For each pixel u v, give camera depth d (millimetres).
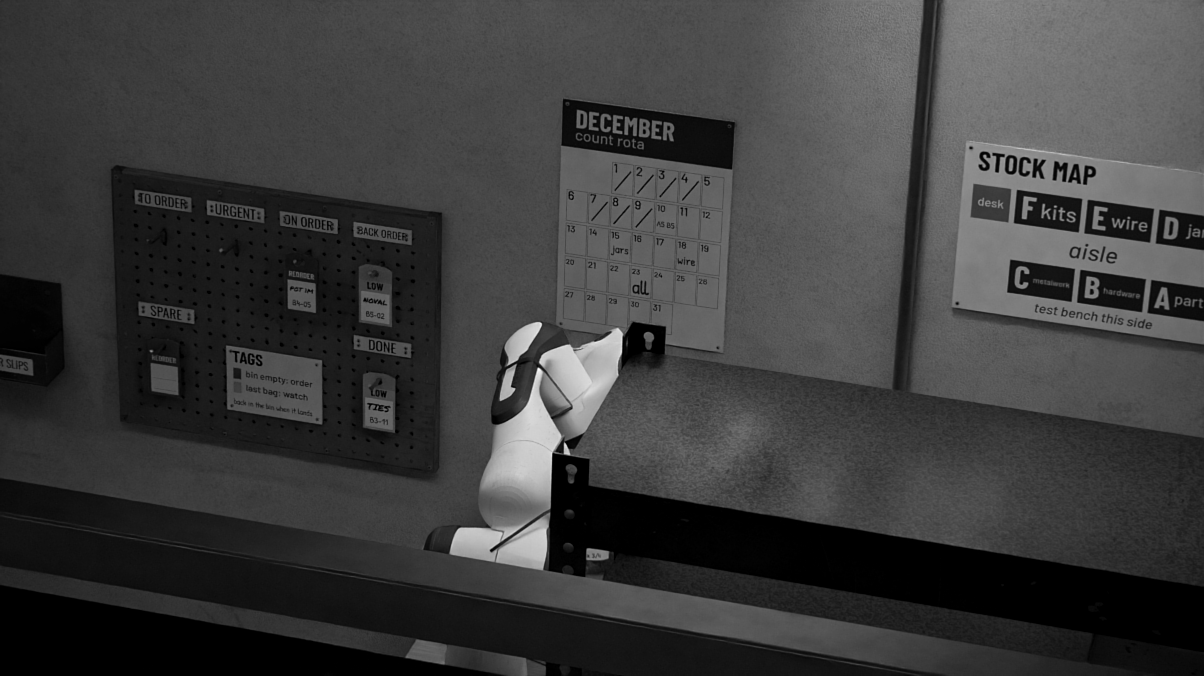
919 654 2034
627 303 5310
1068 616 3177
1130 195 4998
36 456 5759
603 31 5123
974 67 4983
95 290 5579
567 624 2072
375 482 5592
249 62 5314
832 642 2043
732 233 5212
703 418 3392
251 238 5427
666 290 5281
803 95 5078
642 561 3582
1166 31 4878
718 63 5094
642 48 5117
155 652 1092
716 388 3452
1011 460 3333
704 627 2054
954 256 5125
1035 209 5049
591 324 5345
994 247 5095
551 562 3306
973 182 5058
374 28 5227
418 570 2104
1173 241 5011
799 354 5271
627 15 5100
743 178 5166
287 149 5363
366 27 5230
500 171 5276
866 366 5248
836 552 3216
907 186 5096
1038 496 3269
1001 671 2020
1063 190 5024
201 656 1090
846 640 2046
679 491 3255
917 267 5150
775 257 5209
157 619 1110
